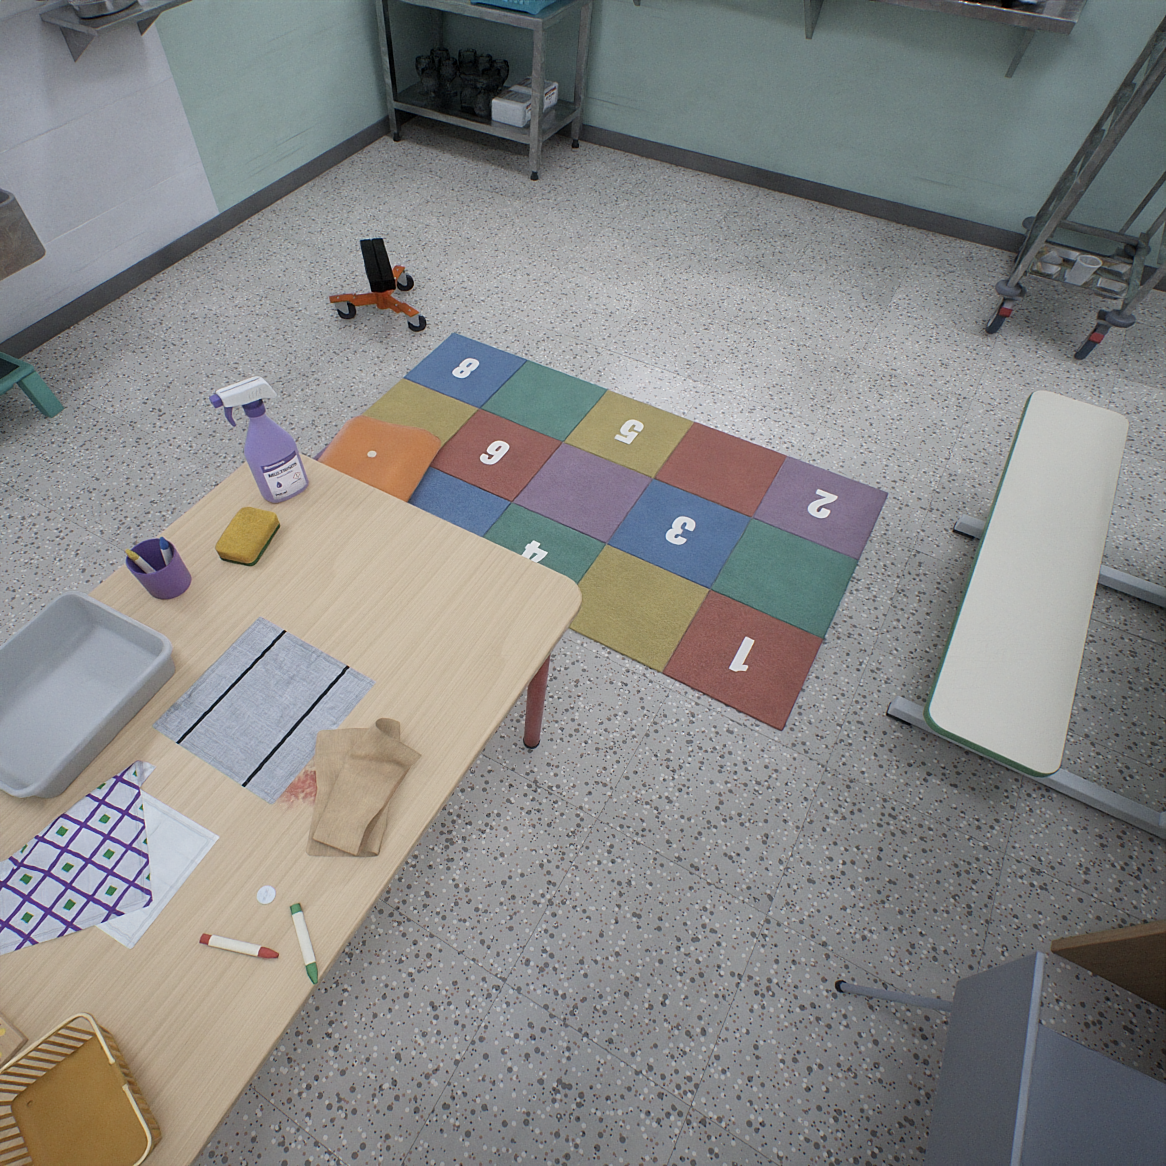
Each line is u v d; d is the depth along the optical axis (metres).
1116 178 2.760
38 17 2.253
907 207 3.182
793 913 1.568
